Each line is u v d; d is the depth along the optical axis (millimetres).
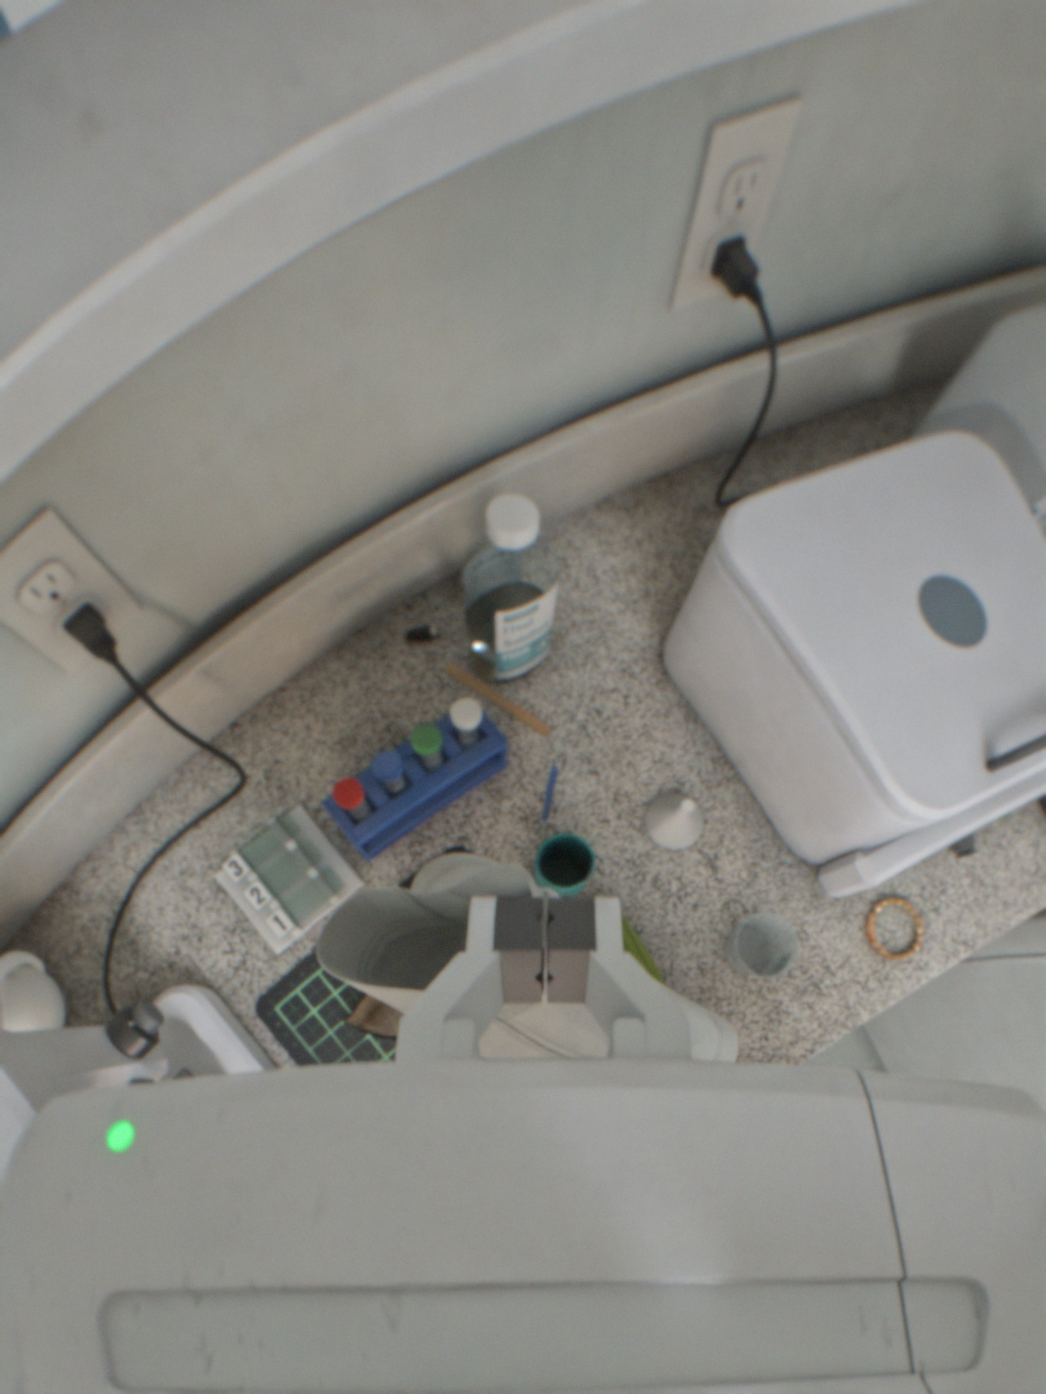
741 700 415
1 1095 292
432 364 214
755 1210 103
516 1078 104
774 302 242
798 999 613
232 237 55
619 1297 101
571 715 480
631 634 452
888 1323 104
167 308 62
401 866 516
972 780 364
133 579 254
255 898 488
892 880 574
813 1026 625
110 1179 95
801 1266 102
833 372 302
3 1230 91
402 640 428
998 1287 104
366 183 55
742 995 605
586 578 423
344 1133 99
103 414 153
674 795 515
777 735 417
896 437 368
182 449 192
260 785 463
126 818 449
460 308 185
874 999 622
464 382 236
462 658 444
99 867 461
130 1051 432
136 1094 99
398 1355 96
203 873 486
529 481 328
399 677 443
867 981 613
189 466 204
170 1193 95
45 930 472
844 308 259
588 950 121
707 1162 104
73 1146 95
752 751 461
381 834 486
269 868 492
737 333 263
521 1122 102
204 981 525
